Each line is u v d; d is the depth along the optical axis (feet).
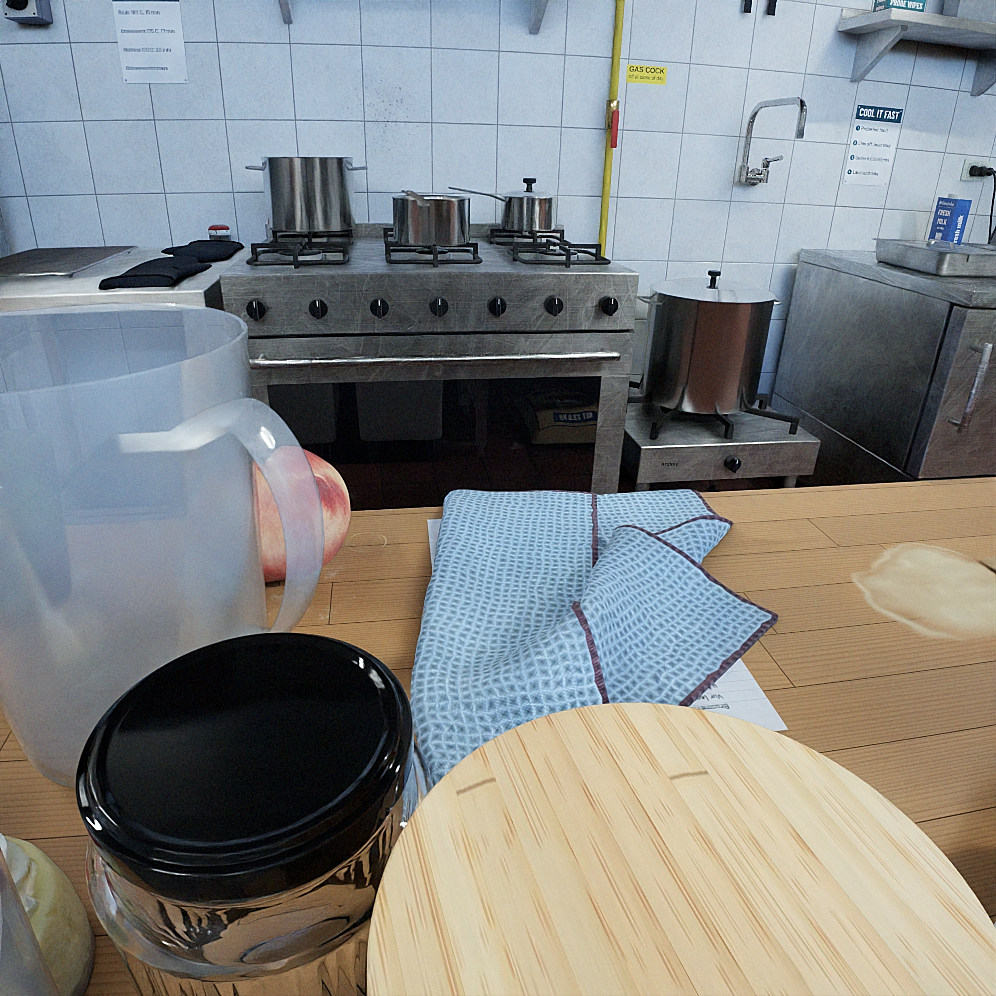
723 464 6.350
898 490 1.953
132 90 6.095
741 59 6.822
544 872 0.339
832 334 7.179
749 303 6.031
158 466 6.685
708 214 7.484
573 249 5.719
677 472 6.306
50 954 0.665
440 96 6.556
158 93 6.144
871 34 6.680
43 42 5.799
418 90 6.501
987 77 7.064
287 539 1.331
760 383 8.517
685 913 0.321
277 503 1.319
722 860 0.346
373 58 6.317
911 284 6.010
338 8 6.087
